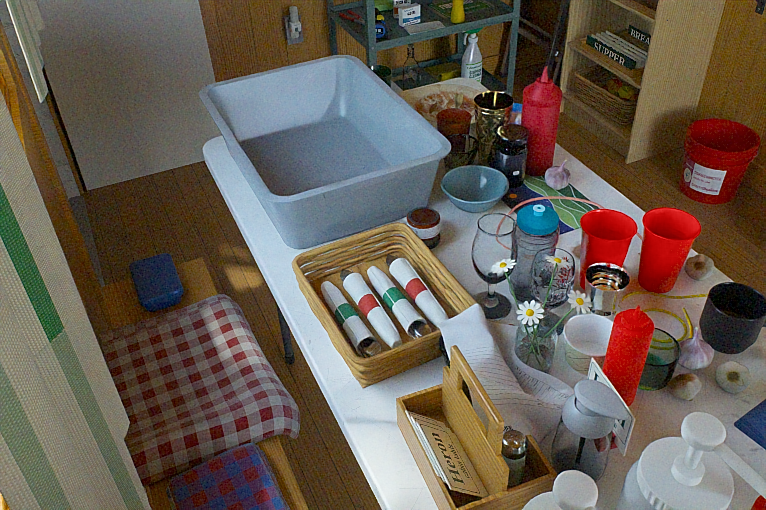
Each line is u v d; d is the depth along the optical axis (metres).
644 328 1.011
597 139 3.121
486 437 0.949
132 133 2.909
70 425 0.433
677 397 1.106
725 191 2.689
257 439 1.422
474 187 1.547
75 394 0.430
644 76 2.721
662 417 1.091
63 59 2.667
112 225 2.760
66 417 0.428
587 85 3.088
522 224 1.189
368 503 1.818
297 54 3.132
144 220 2.778
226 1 2.873
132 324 1.699
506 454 0.957
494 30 3.493
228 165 1.679
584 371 1.152
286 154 1.701
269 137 1.764
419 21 2.929
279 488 1.328
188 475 1.318
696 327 1.138
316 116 1.802
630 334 1.009
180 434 1.396
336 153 1.697
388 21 2.949
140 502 0.517
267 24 2.998
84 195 2.924
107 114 2.831
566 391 1.122
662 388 1.133
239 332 1.650
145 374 1.572
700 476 0.779
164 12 2.731
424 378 1.165
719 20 2.716
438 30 2.821
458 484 0.956
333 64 1.761
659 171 2.915
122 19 2.683
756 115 2.698
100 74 2.747
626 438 1.004
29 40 1.227
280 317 2.063
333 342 1.216
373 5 2.641
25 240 0.372
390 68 3.369
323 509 1.809
